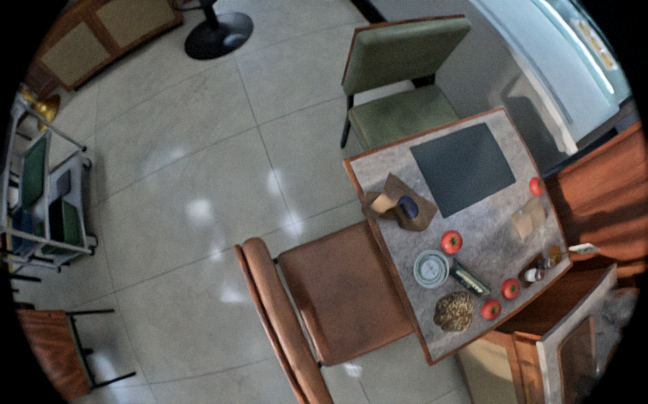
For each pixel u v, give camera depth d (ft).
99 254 4.817
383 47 2.607
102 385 3.161
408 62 3.104
